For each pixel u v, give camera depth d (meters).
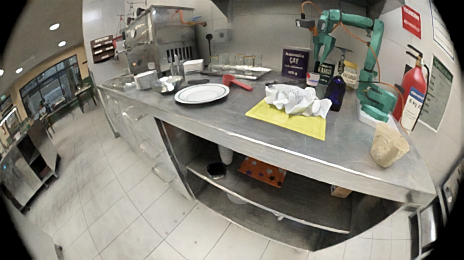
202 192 0.835
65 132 1.875
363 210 0.263
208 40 0.726
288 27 0.527
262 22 0.578
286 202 0.442
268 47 0.642
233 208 0.734
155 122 0.442
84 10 0.565
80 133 1.806
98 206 0.739
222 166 0.584
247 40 0.679
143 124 0.540
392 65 0.283
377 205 0.201
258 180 0.544
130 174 1.126
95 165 1.161
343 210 0.350
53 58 1.752
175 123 0.308
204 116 0.271
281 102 0.277
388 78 0.329
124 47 0.528
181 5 0.727
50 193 0.542
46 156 0.654
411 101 0.204
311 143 0.188
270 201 0.456
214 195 0.816
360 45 0.363
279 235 0.559
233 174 0.579
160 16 0.506
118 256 0.436
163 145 0.508
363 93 0.244
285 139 0.201
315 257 0.478
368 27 0.152
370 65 0.186
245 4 0.555
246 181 0.544
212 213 0.861
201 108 0.303
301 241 0.500
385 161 0.111
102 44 1.048
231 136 0.225
